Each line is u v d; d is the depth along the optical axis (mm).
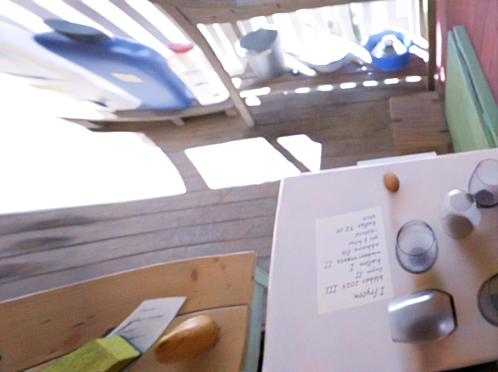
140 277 667
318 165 1816
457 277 613
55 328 631
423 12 2018
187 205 1646
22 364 610
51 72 1803
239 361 569
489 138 973
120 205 1649
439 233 668
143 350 591
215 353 577
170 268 675
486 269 623
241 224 1586
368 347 540
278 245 651
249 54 1703
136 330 610
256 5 1381
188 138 1948
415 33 2224
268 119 2041
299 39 2101
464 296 593
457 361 528
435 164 780
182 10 1355
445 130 1674
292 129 1986
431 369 522
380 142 1925
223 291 646
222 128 1997
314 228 675
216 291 646
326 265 626
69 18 2648
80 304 648
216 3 1318
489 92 1068
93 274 1445
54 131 1955
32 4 1850
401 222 683
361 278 611
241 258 693
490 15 979
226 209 1637
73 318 636
